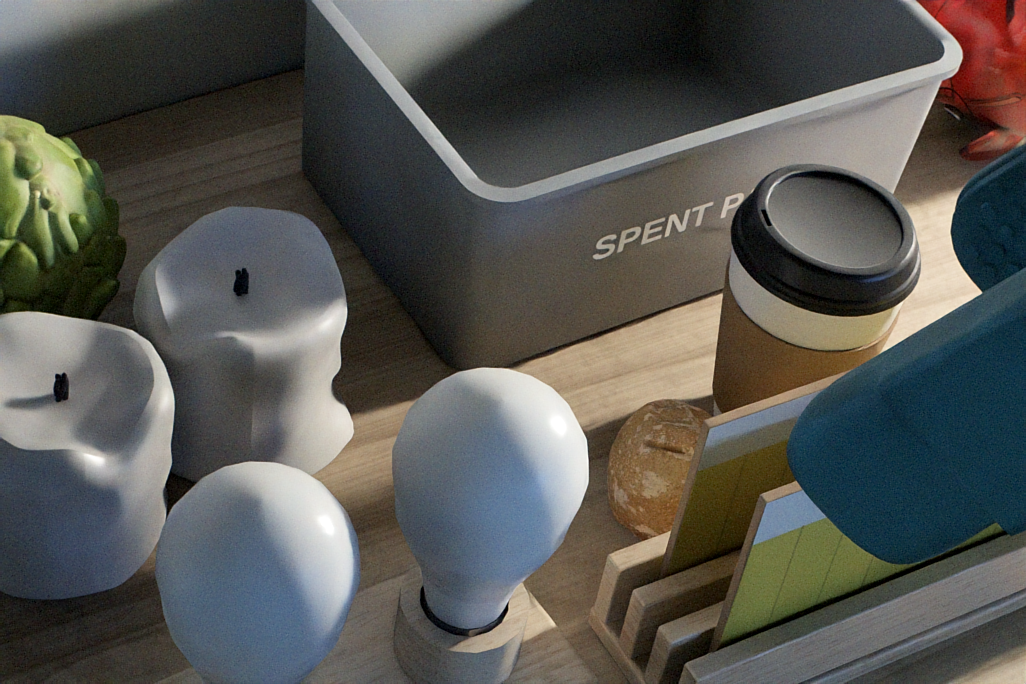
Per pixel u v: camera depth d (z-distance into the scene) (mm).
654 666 778
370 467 835
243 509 647
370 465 835
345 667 769
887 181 918
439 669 760
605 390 877
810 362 809
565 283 847
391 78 809
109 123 916
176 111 926
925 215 968
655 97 975
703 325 906
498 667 765
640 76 981
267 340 763
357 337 870
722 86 987
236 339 758
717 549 788
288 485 656
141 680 765
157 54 908
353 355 865
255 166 914
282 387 779
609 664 804
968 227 375
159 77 918
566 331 874
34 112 894
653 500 808
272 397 781
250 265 789
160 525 793
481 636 756
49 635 769
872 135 883
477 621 750
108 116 920
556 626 795
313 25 844
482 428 682
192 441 798
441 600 742
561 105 961
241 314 776
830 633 783
